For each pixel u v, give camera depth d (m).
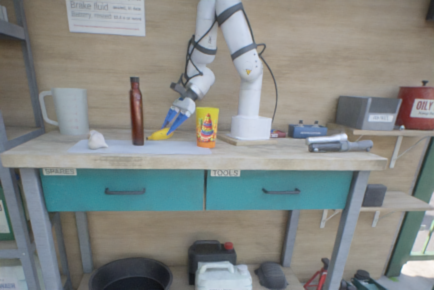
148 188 1.040
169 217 1.644
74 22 1.241
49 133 1.239
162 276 1.580
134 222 1.634
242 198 1.094
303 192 1.111
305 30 1.349
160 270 1.589
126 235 1.660
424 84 1.374
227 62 1.366
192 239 1.715
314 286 1.906
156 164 0.957
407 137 1.609
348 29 1.366
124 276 1.625
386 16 1.362
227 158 0.974
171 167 0.966
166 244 1.710
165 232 1.679
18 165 0.912
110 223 1.621
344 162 1.025
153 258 1.738
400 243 1.923
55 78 1.318
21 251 1.199
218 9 0.993
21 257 1.210
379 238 1.858
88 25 1.250
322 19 1.339
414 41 1.418
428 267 2.159
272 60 1.383
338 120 1.483
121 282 1.585
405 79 1.485
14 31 1.128
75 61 1.300
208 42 1.120
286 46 1.366
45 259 1.082
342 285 1.840
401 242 1.920
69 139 1.140
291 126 1.377
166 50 1.321
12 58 1.271
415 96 1.339
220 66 1.370
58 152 0.940
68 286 1.748
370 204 1.479
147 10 1.255
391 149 1.626
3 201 1.185
